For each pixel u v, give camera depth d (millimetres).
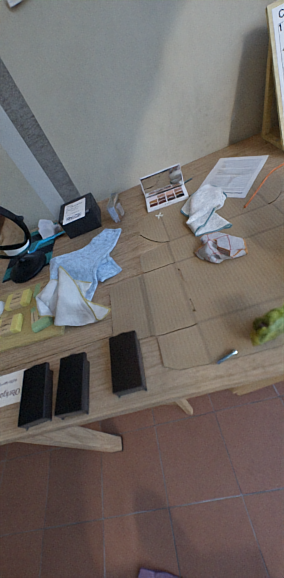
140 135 736
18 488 1165
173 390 379
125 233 690
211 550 824
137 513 953
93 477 1082
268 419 988
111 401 403
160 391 385
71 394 410
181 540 864
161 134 743
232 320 412
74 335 522
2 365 543
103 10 534
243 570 774
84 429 859
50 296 550
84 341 502
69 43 566
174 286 503
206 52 613
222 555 809
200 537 852
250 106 720
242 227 538
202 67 634
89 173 801
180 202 682
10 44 553
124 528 939
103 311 532
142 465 1044
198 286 481
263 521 823
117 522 957
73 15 534
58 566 939
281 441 932
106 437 995
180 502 928
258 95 701
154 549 874
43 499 1098
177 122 724
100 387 426
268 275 441
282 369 344
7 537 1058
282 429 953
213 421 1051
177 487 958
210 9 557
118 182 839
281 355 356
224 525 849
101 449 982
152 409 1171
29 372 471
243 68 648
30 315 568
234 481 910
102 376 438
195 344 410
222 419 1044
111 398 407
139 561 869
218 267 493
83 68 602
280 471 883
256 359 364
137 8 539
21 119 663
